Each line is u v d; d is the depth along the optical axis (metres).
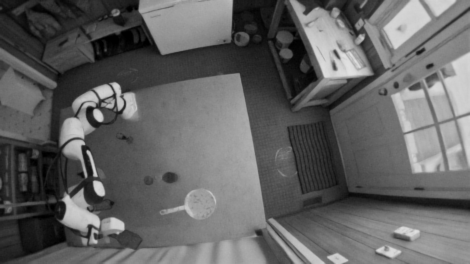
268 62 2.339
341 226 1.244
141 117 1.368
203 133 1.356
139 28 2.189
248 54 2.354
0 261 0.798
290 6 1.505
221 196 1.281
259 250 0.983
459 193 0.723
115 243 1.192
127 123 1.357
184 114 1.378
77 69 2.292
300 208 2.022
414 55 0.906
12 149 1.203
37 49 1.804
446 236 0.562
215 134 1.356
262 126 2.183
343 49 1.394
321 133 2.176
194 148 1.335
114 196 1.257
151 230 1.223
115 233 0.730
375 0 1.052
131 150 1.321
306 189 2.054
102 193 0.628
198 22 1.868
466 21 0.504
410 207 1.074
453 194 0.767
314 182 2.071
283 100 2.248
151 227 1.227
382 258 0.668
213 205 1.262
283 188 2.063
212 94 1.410
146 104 1.387
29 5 1.275
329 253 0.912
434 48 0.759
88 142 1.323
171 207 1.258
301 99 1.891
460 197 0.715
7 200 1.101
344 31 1.436
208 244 1.195
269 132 2.172
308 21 1.437
